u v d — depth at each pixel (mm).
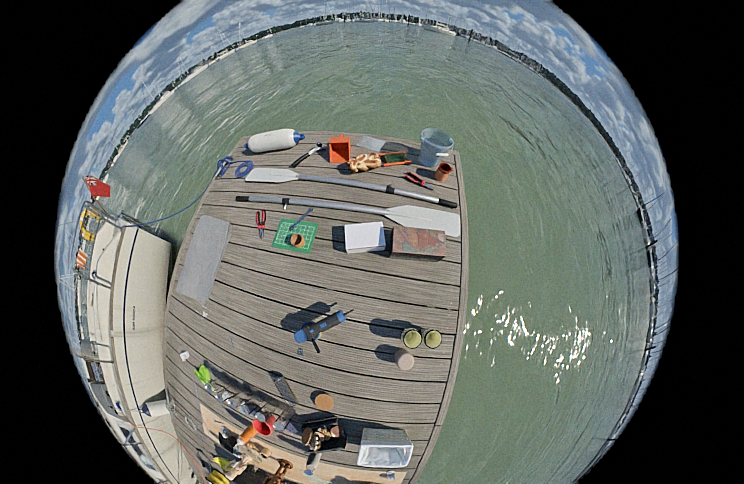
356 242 777
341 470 467
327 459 496
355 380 654
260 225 861
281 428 451
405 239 727
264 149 1010
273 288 776
